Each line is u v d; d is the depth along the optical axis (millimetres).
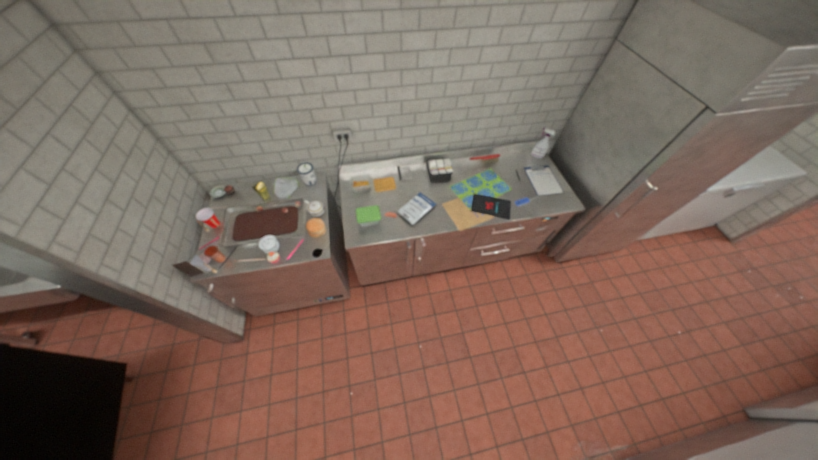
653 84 1519
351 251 1884
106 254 1244
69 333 2248
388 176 2163
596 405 2084
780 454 1460
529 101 2024
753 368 2264
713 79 1265
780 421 1890
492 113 2045
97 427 1700
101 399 1773
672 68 1418
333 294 2228
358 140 1995
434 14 1437
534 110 2104
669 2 1385
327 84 1619
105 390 1814
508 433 1972
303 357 2204
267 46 1400
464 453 1902
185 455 1850
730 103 1229
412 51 1566
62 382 1594
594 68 1907
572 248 2371
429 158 2226
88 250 1169
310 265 1736
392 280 2593
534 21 1569
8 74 992
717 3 1286
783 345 2374
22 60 1042
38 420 1438
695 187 1874
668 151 1501
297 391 2074
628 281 2664
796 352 2345
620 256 2817
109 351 2184
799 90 1254
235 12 1264
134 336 2251
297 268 1733
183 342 2238
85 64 1290
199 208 1973
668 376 2210
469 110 1980
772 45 1074
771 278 2730
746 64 1153
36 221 1004
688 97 1370
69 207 1122
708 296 2603
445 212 1982
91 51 1272
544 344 2317
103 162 1300
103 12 1174
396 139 2059
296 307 2291
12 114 985
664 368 2242
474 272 2666
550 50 1732
